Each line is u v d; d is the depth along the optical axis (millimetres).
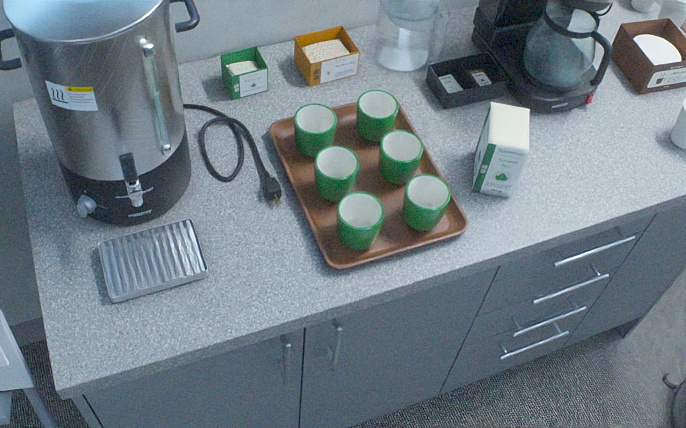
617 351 2131
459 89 1413
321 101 1389
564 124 1405
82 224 1177
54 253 1139
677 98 1484
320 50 1415
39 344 2001
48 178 1229
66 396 1027
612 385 2062
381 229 1215
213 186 1246
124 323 1076
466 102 1406
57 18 866
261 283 1138
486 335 1622
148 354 1049
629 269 1657
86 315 1078
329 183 1185
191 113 1346
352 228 1119
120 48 896
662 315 2219
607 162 1353
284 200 1239
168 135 1084
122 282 1116
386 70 1457
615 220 1284
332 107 1351
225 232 1190
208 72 1416
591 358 2112
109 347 1050
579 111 1431
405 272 1170
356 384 1551
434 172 1281
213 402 1342
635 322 2077
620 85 1491
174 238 1173
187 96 1372
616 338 2158
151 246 1160
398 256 1188
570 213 1271
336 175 1263
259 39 1475
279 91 1397
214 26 1403
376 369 1524
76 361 1032
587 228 1262
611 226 1299
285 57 1458
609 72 1513
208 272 1142
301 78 1424
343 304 1128
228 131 1325
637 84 1476
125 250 1131
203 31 1402
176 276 1130
